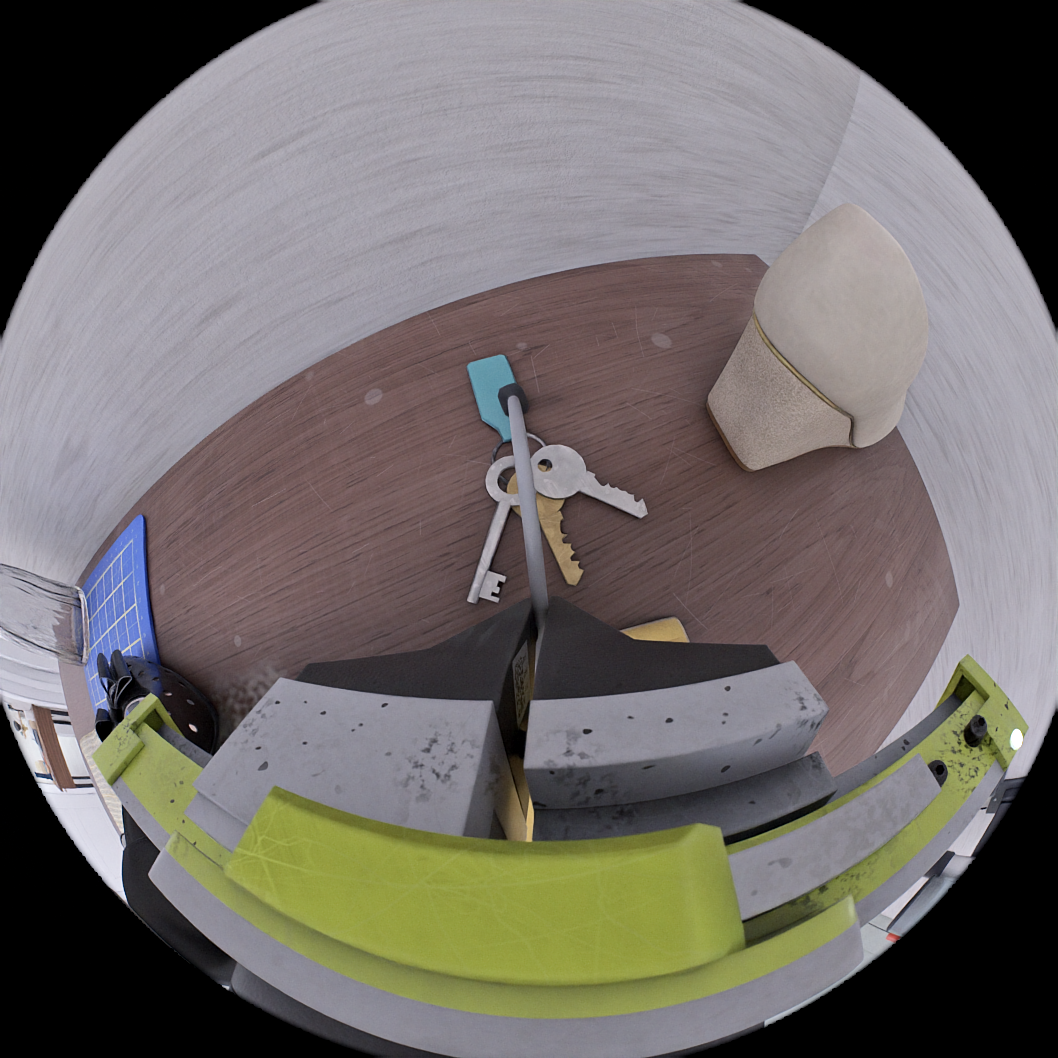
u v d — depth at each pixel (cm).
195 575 14.5
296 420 17.2
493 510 15.5
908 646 12.8
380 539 15.2
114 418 11.1
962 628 16.8
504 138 11.2
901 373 6.7
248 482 16.1
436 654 6.2
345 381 17.8
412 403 17.2
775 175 14.9
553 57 5.8
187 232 6.8
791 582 14.4
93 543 15.5
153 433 15.1
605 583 14.6
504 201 15.6
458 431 16.7
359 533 15.3
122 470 14.5
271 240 11.0
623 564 14.8
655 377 17.7
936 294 10.5
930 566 14.2
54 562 10.5
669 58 5.1
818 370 8.1
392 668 5.5
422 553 15.0
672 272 20.8
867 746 11.2
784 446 13.0
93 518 14.1
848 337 6.5
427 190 13.1
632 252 22.8
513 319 18.9
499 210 16.1
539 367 17.8
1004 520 9.9
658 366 17.9
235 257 10.4
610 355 18.1
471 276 20.4
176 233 6.2
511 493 15.5
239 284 12.0
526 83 7.6
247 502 15.8
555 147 12.5
